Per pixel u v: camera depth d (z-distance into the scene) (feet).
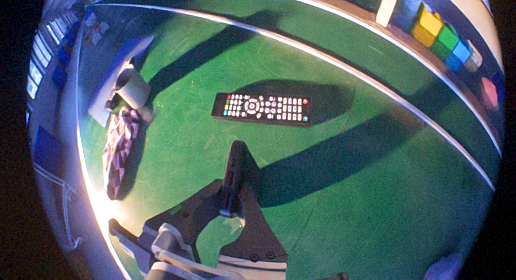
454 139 0.734
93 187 0.822
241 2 1.762
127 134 1.010
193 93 1.181
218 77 1.227
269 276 0.204
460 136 0.739
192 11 1.790
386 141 0.877
